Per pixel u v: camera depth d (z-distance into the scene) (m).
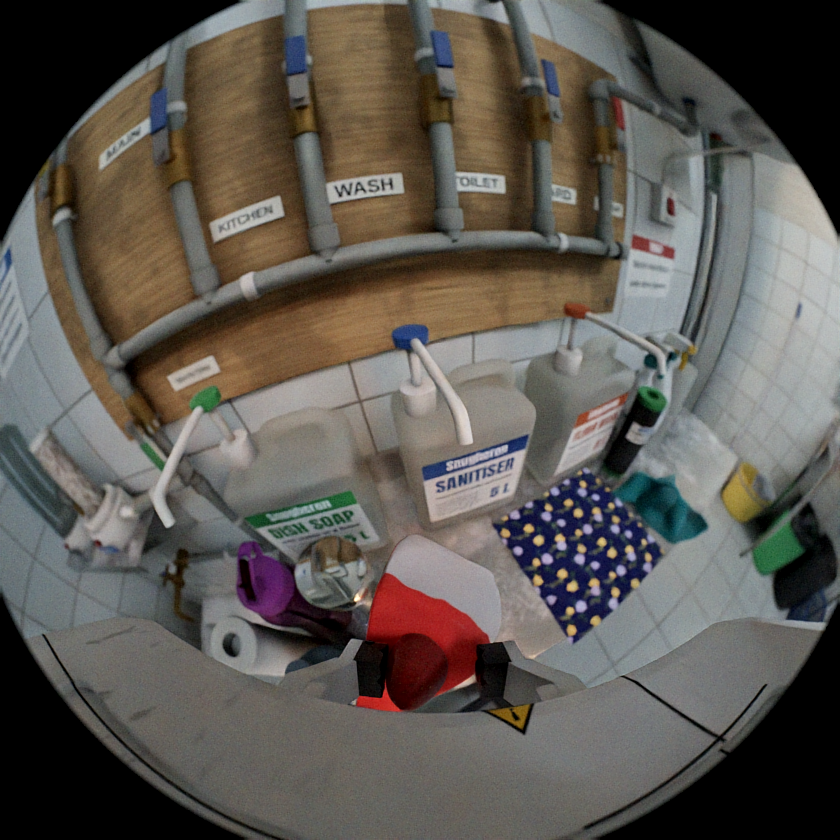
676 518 0.320
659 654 0.512
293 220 0.215
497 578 0.355
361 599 0.193
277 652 0.168
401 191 0.227
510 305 0.368
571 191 0.259
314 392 0.373
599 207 0.258
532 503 0.448
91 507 0.199
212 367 0.279
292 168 0.175
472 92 0.148
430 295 0.325
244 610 0.685
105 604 0.291
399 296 0.314
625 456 0.412
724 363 0.944
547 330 0.433
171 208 0.141
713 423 1.120
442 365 0.415
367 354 0.351
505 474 0.371
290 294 0.267
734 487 0.831
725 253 0.588
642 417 0.352
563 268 0.347
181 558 0.476
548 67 0.083
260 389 0.339
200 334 0.249
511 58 0.101
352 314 0.310
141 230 0.134
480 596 0.109
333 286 0.280
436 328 0.358
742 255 0.483
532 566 0.358
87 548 0.210
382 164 0.202
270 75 0.077
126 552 0.237
